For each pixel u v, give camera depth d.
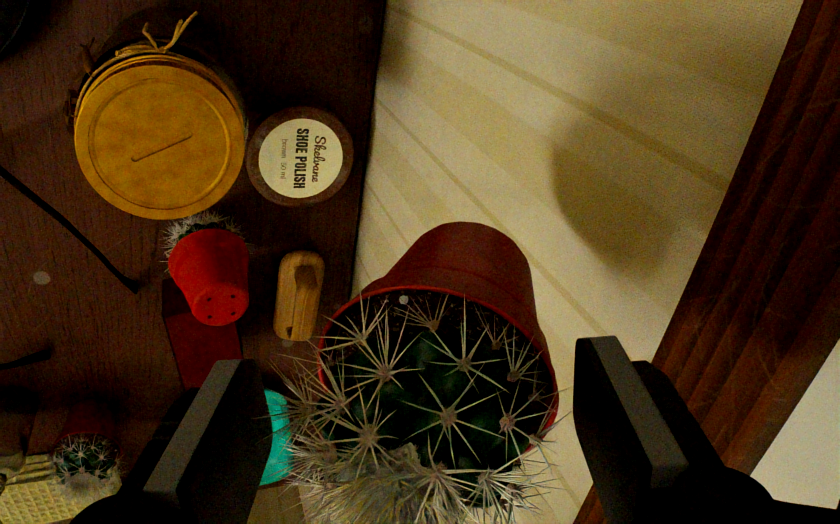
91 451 0.424
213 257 0.367
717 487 0.066
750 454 0.124
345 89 0.411
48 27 0.327
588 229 0.204
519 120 0.242
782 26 0.129
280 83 0.393
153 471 0.081
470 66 0.281
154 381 0.486
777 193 0.112
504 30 0.249
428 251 0.140
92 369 0.460
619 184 0.187
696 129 0.156
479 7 0.269
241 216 0.435
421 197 0.349
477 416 0.103
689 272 0.161
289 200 0.415
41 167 0.367
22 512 0.476
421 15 0.335
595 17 0.193
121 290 0.433
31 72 0.336
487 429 0.102
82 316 0.433
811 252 0.105
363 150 0.441
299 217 0.452
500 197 0.261
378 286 0.122
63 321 0.429
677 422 0.087
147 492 0.078
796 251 0.108
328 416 0.097
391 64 0.388
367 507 0.098
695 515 0.065
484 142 0.272
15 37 0.305
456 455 0.103
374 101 0.426
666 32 0.164
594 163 0.199
